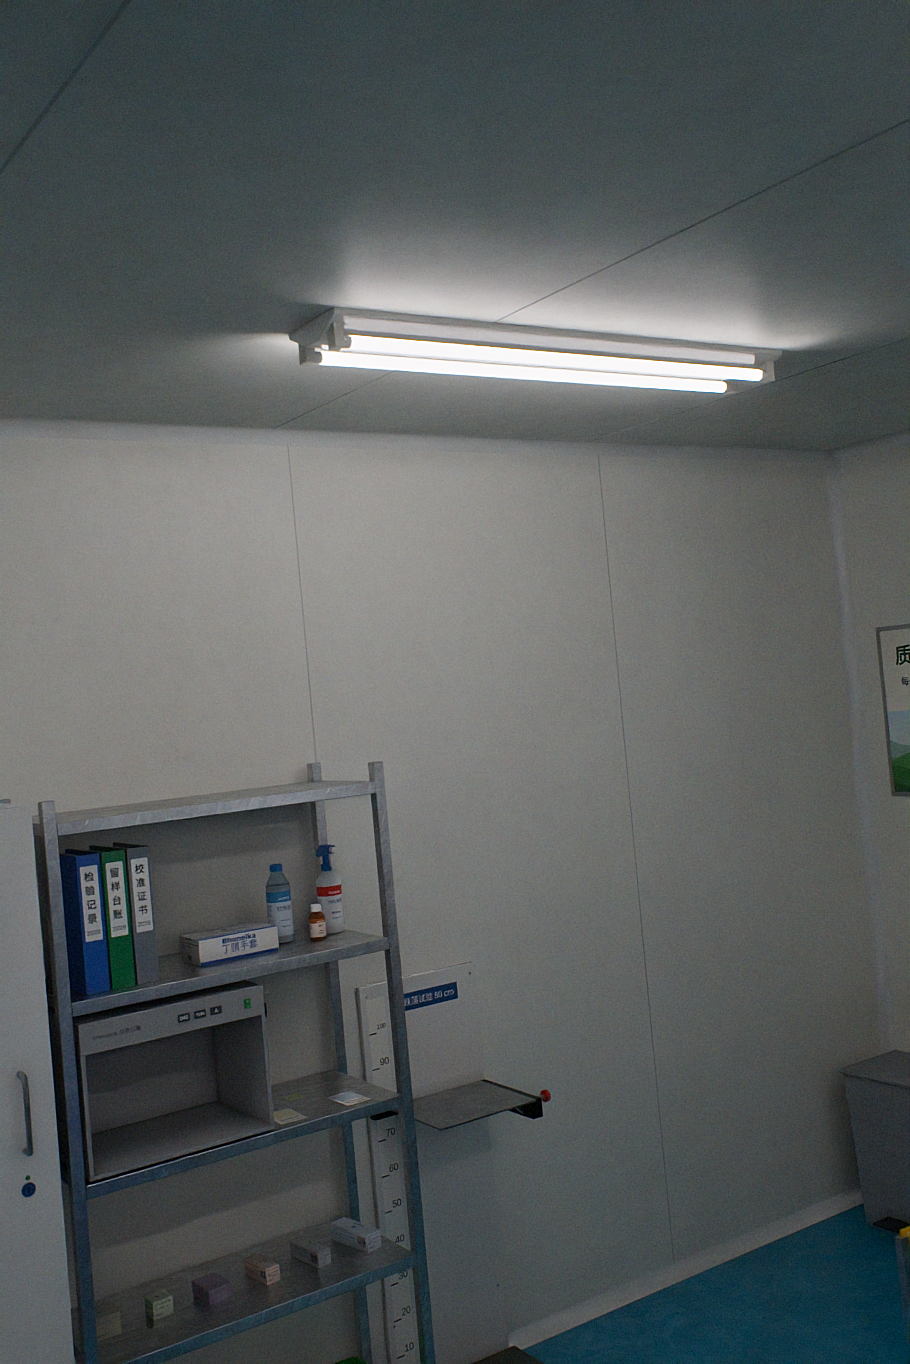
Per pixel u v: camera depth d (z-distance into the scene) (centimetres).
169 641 360.7
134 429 357.7
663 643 459.6
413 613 404.2
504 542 424.7
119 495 355.5
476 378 339.4
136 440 359.1
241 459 375.8
